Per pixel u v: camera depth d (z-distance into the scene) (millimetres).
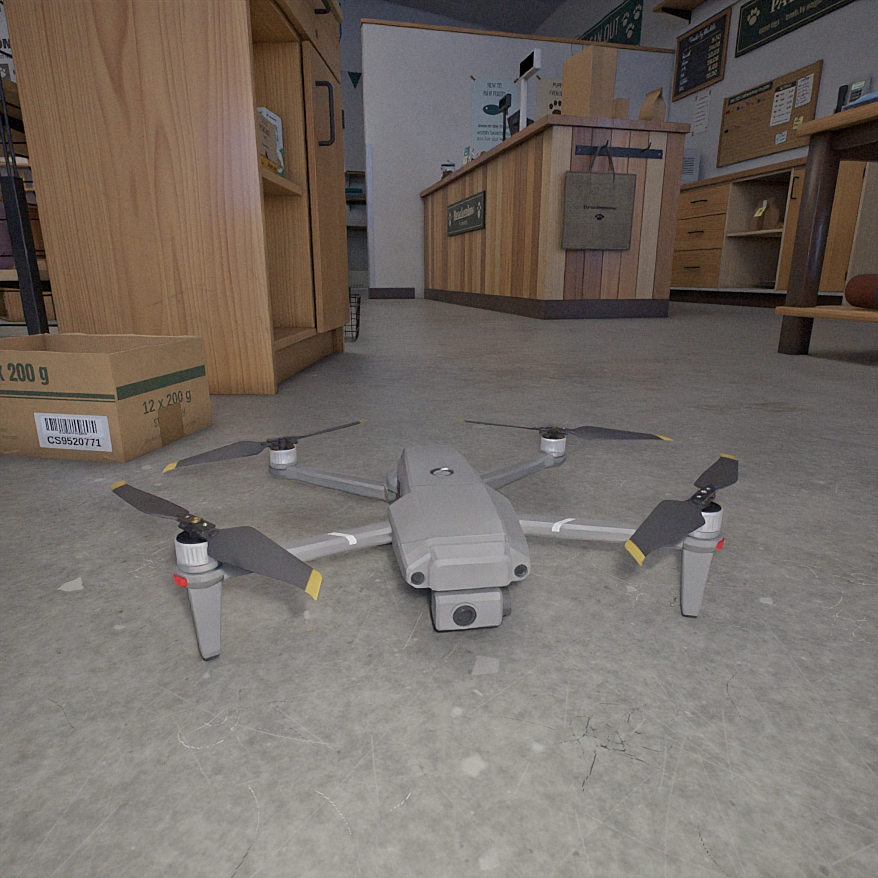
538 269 2944
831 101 3939
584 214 2785
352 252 8739
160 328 1075
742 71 4672
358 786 258
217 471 671
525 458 718
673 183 2898
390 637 364
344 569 448
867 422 893
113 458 703
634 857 227
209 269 1042
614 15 6352
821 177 1515
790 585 425
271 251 1330
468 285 4105
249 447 517
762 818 243
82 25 950
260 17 1102
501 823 241
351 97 8217
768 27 4374
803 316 1570
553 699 311
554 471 671
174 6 936
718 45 4888
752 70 4574
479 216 3732
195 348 830
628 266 2954
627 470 674
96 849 230
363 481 507
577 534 386
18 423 716
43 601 404
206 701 310
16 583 428
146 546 486
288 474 533
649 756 274
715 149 5016
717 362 1501
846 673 331
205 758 273
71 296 1067
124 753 276
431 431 842
